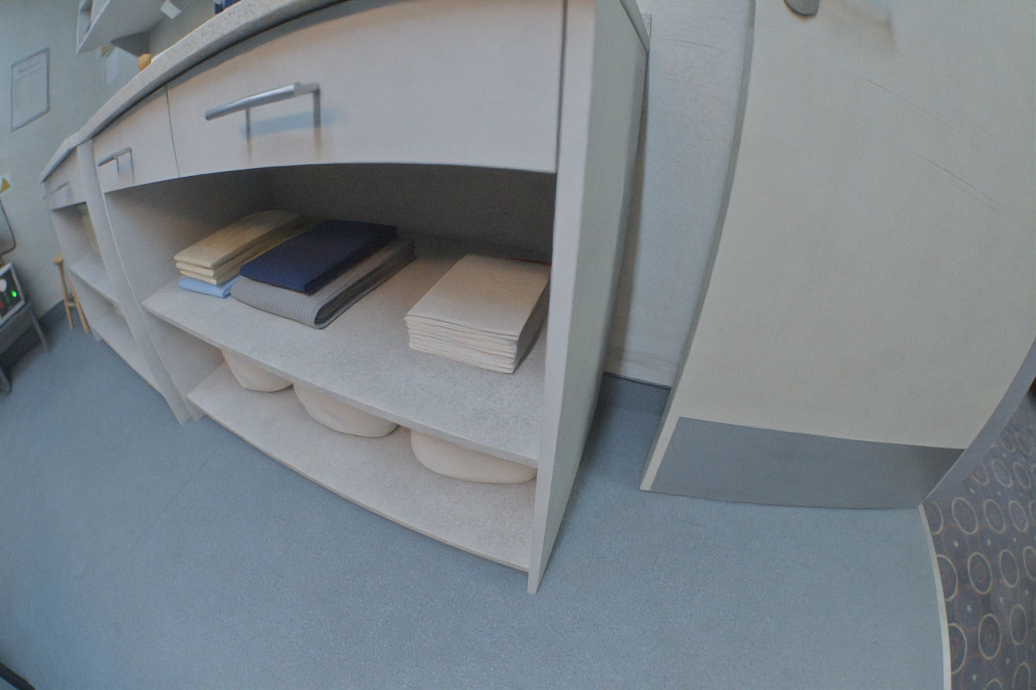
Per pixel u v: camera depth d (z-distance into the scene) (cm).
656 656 55.7
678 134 68.6
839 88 35.4
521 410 50.2
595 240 36.4
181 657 40.2
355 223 82.1
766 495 79.2
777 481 76.0
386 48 23.4
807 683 44.5
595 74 22.2
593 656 56.5
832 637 51.2
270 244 81.7
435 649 56.5
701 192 73.3
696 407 69.9
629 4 28.6
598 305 51.9
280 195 106.2
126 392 97.1
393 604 62.8
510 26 20.7
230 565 61.6
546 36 20.5
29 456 58.2
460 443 47.1
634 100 50.8
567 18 19.5
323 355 57.2
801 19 32.0
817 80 36.0
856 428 63.3
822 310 53.3
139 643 37.4
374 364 56.2
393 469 78.2
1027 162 23.6
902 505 72.0
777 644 53.4
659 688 50.3
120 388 98.0
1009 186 28.3
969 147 29.9
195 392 89.7
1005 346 41.7
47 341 113.8
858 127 37.2
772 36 34.9
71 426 77.1
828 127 38.9
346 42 23.7
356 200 98.6
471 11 20.6
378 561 70.0
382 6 21.5
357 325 64.1
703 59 58.7
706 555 72.7
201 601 52.5
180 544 61.5
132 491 67.9
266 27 24.3
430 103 25.2
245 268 64.9
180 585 53.4
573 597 66.6
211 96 29.7
